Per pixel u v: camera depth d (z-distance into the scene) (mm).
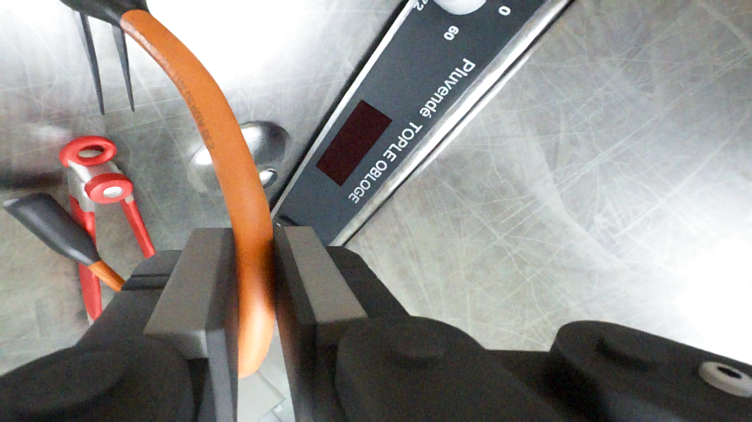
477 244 192
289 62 164
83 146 113
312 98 202
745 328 135
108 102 122
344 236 248
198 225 240
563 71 142
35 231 126
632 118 134
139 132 142
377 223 226
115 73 115
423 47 170
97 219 168
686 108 124
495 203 179
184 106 147
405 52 177
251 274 57
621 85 132
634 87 130
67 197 145
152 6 105
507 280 189
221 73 144
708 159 125
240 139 55
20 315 193
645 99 130
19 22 90
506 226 180
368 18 171
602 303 163
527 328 190
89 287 180
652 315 152
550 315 180
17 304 183
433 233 206
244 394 897
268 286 59
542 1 136
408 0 177
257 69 156
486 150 173
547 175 160
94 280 171
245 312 60
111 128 132
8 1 86
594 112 141
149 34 56
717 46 115
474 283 201
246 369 72
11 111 105
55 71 103
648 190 139
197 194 209
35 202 123
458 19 157
